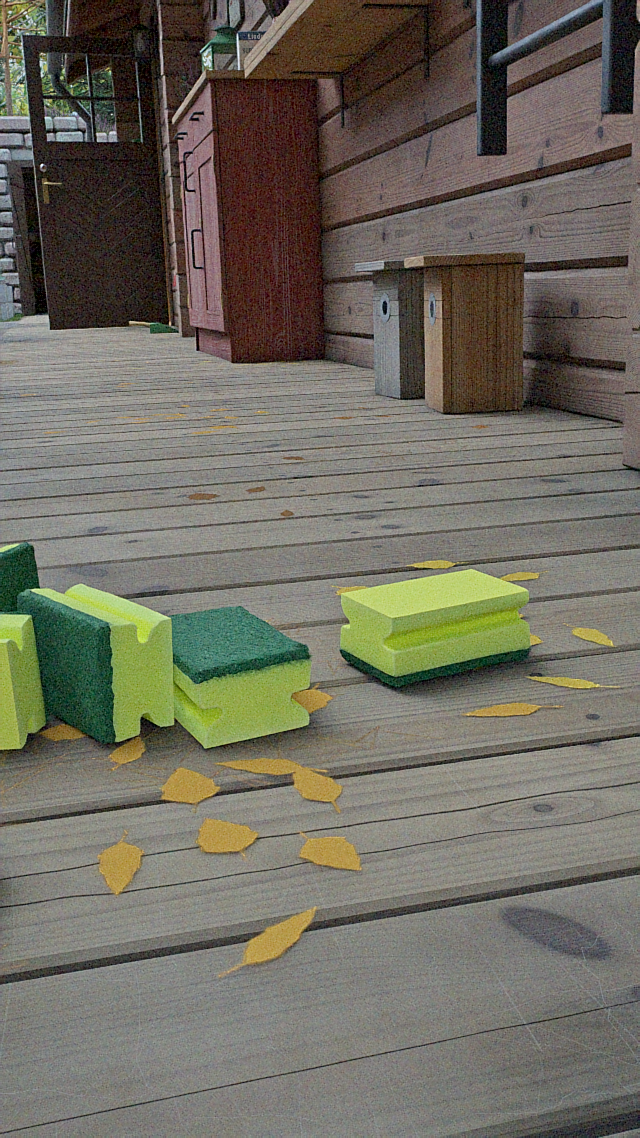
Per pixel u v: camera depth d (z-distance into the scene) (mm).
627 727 568
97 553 995
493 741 556
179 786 517
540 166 1953
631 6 1256
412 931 396
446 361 1934
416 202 2626
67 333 7247
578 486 1230
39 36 7417
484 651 651
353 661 667
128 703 567
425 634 643
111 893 429
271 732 574
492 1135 302
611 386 1776
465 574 700
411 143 2617
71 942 397
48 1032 349
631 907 406
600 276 1778
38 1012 359
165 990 368
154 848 462
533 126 1965
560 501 1150
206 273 3844
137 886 433
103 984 372
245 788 521
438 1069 326
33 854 461
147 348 4814
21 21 39700
